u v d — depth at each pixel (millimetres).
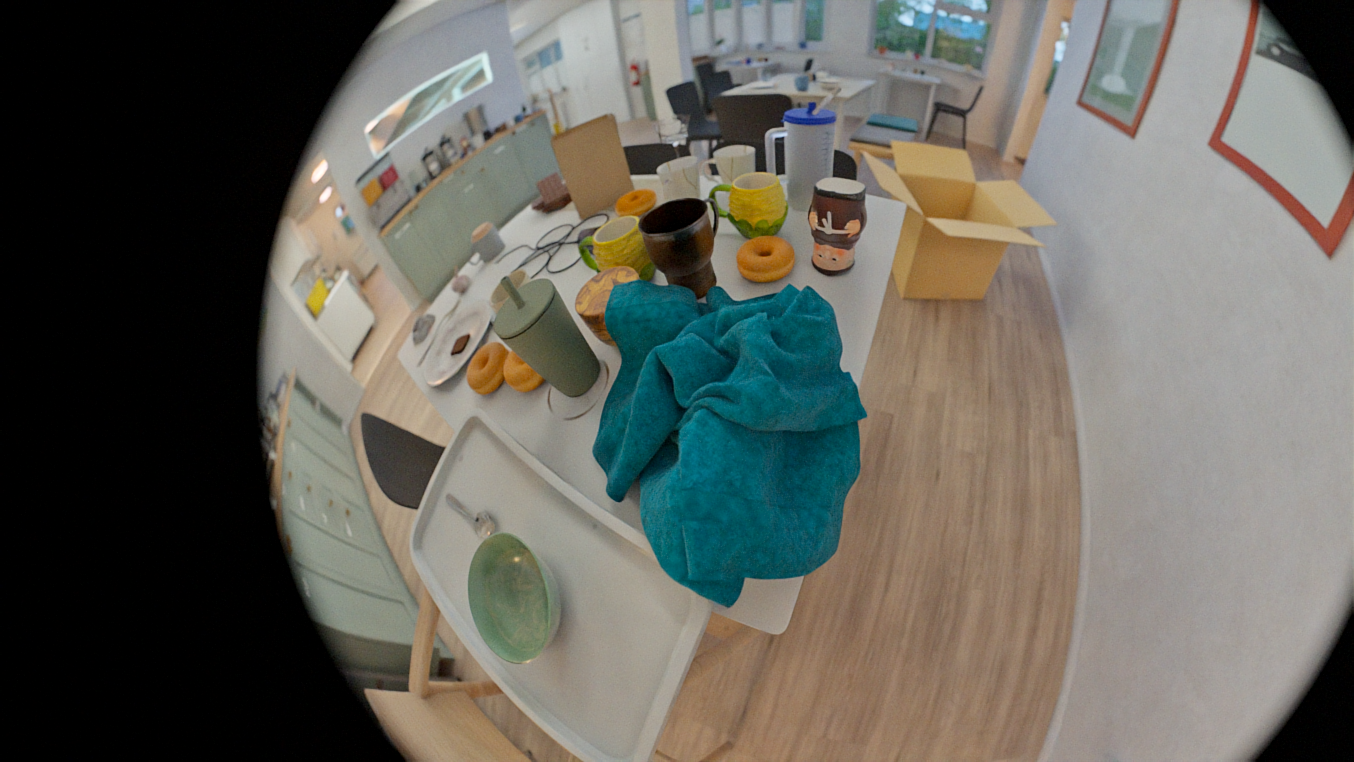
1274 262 285
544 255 553
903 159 1449
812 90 1529
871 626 822
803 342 331
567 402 365
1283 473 233
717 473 239
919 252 1338
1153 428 762
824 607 852
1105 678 503
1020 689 666
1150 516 663
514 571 199
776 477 302
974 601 859
